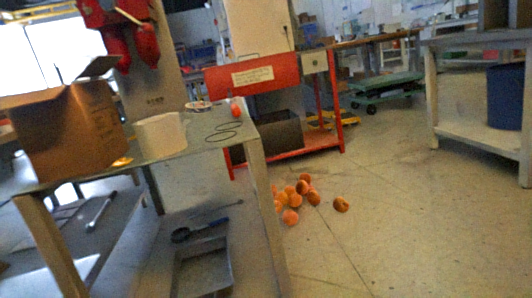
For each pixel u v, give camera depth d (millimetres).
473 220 1336
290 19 2783
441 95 3600
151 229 1834
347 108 3893
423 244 1254
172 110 1397
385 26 7090
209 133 865
